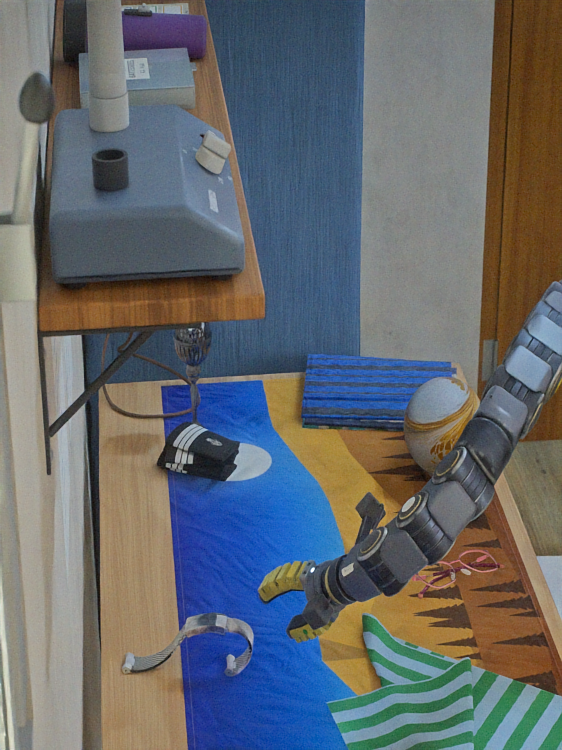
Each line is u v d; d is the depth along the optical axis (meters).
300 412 2.620
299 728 1.980
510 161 3.886
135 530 2.349
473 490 1.764
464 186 3.901
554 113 3.848
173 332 2.761
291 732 1.974
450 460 1.768
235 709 2.012
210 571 2.258
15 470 1.112
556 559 2.385
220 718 1.999
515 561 2.262
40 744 1.243
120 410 2.629
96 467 2.841
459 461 1.759
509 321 4.047
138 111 1.632
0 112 1.121
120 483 2.456
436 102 3.815
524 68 3.800
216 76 1.938
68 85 1.922
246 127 2.630
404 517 1.768
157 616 2.176
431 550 1.768
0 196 1.087
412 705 2.000
